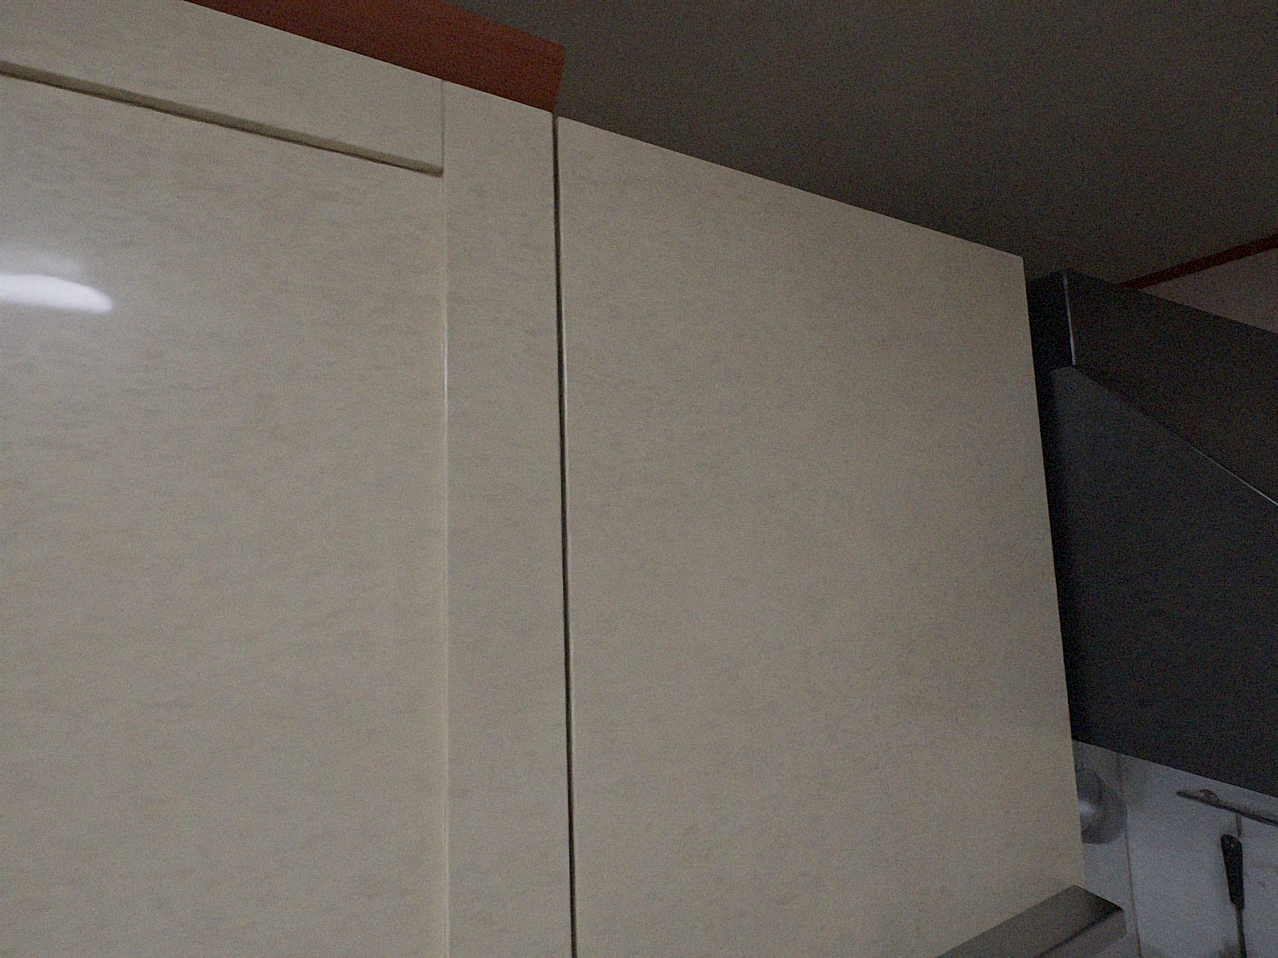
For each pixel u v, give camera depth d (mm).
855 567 406
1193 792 1032
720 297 378
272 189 274
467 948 271
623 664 322
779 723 364
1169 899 1060
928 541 442
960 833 426
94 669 229
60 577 227
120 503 238
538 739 295
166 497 245
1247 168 763
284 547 262
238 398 260
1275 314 952
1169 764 451
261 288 268
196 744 241
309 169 282
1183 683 444
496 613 292
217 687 246
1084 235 937
